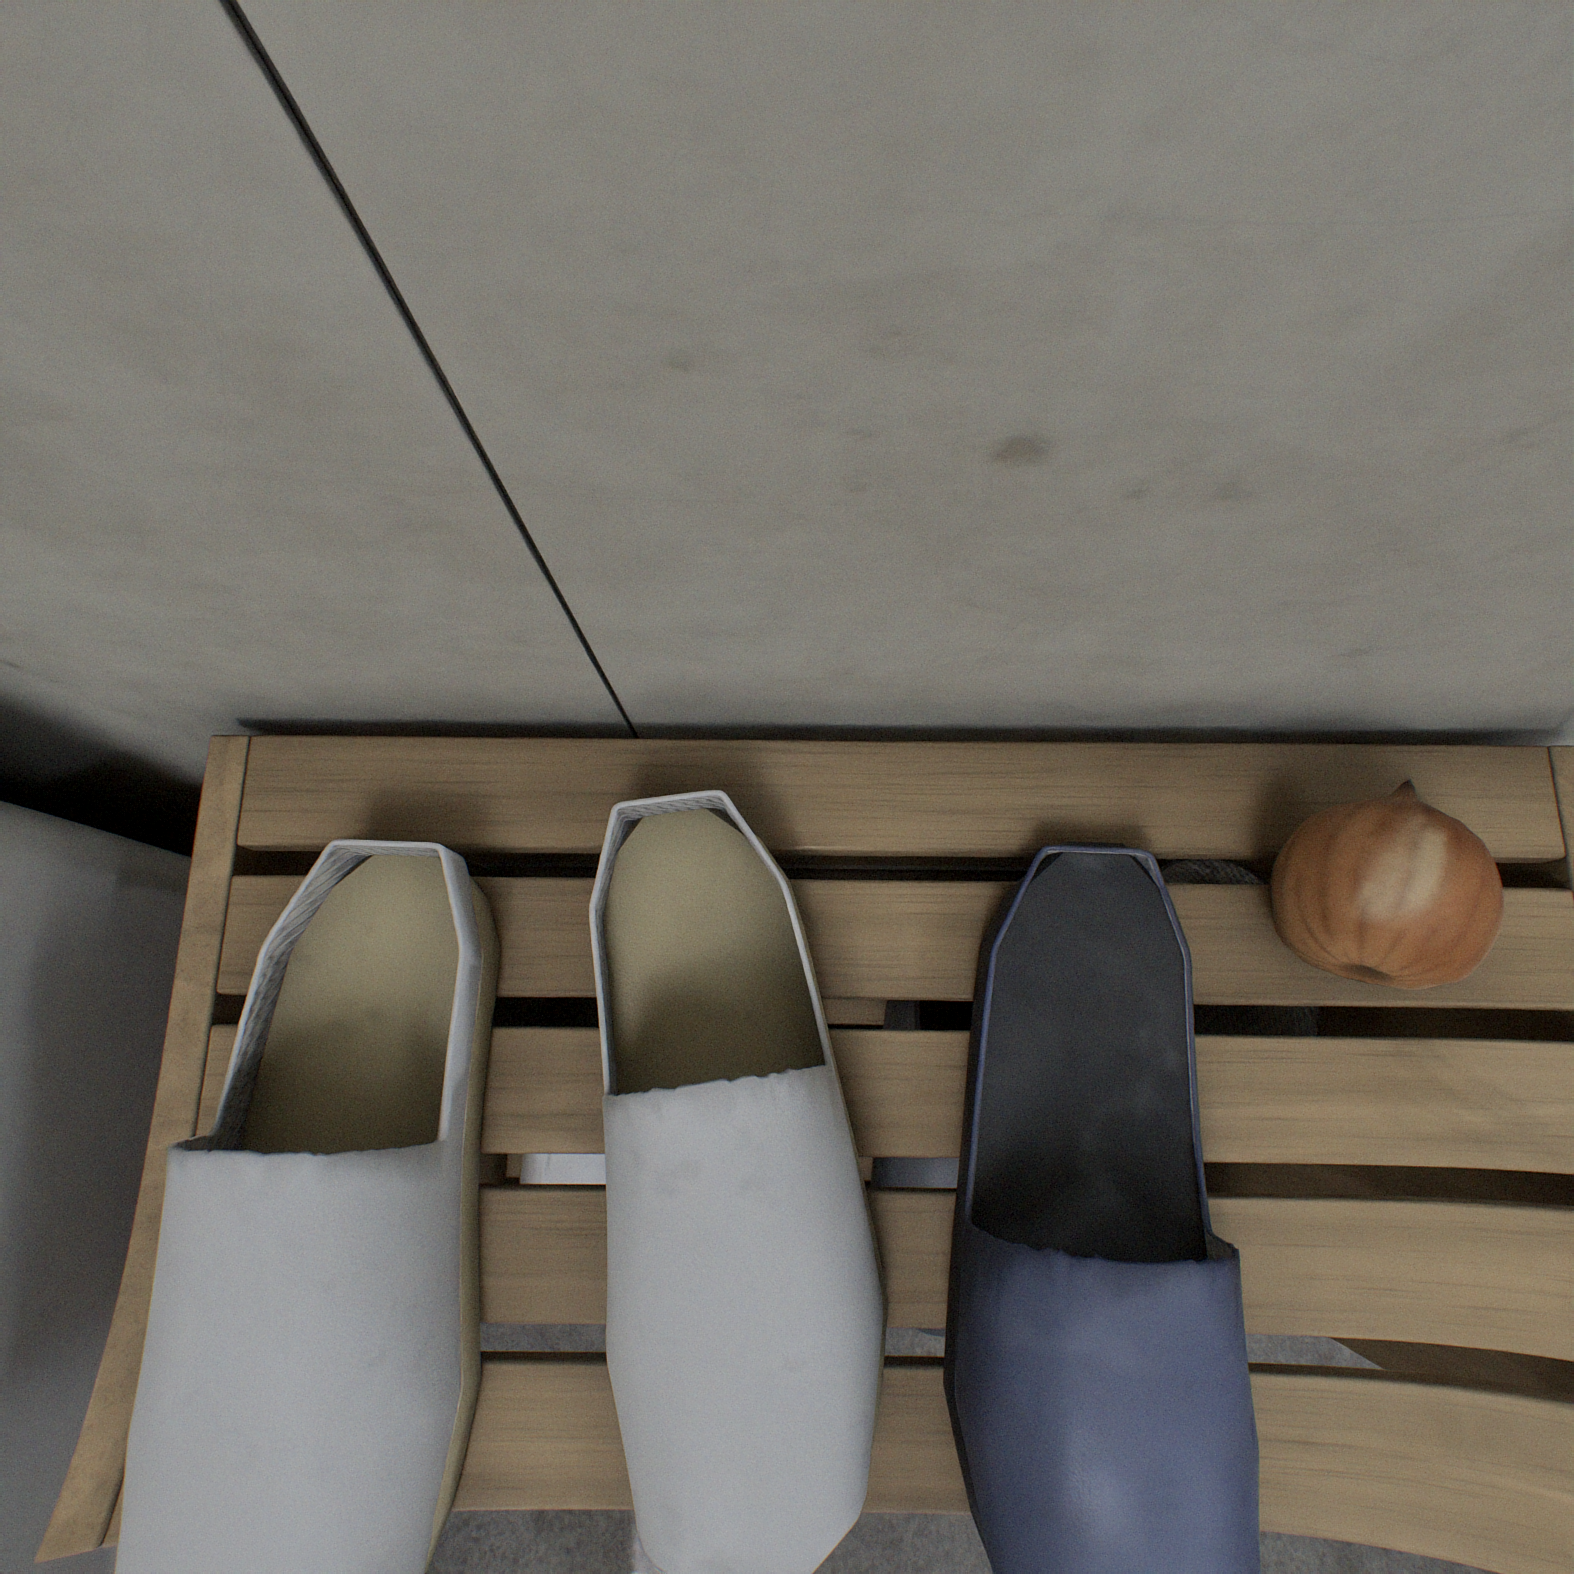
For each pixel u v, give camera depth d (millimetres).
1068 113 162
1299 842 384
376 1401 332
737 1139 317
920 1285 396
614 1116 332
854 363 220
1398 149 171
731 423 242
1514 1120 409
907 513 281
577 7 148
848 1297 338
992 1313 343
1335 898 365
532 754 444
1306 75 159
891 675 402
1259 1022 629
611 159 171
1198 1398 317
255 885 432
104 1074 483
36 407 242
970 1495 364
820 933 426
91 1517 383
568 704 440
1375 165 173
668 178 174
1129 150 168
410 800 440
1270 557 304
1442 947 355
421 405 236
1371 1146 407
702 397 232
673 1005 399
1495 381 226
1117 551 301
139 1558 322
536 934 427
